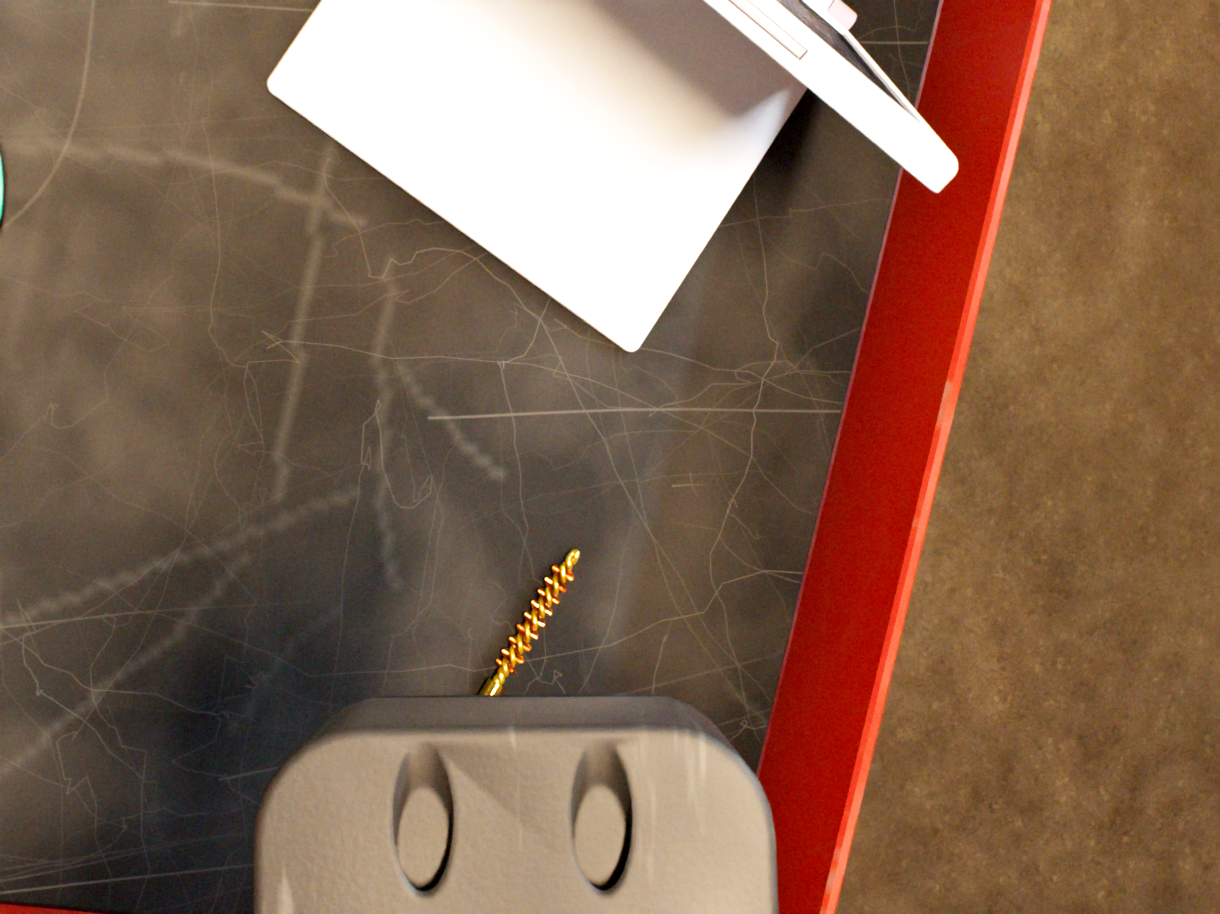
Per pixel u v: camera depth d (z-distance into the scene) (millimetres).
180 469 342
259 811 139
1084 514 1424
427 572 362
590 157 362
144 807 345
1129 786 1467
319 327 349
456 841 138
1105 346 1416
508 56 353
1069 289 1398
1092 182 1396
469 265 358
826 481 395
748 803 137
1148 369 1433
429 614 363
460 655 366
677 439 379
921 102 390
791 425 388
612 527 375
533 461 368
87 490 336
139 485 339
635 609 379
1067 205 1390
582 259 364
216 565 346
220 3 336
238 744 351
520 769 138
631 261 368
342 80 342
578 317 368
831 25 357
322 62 341
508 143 355
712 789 137
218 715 349
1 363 328
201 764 349
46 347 331
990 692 1409
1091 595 1435
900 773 1386
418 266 355
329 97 342
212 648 347
